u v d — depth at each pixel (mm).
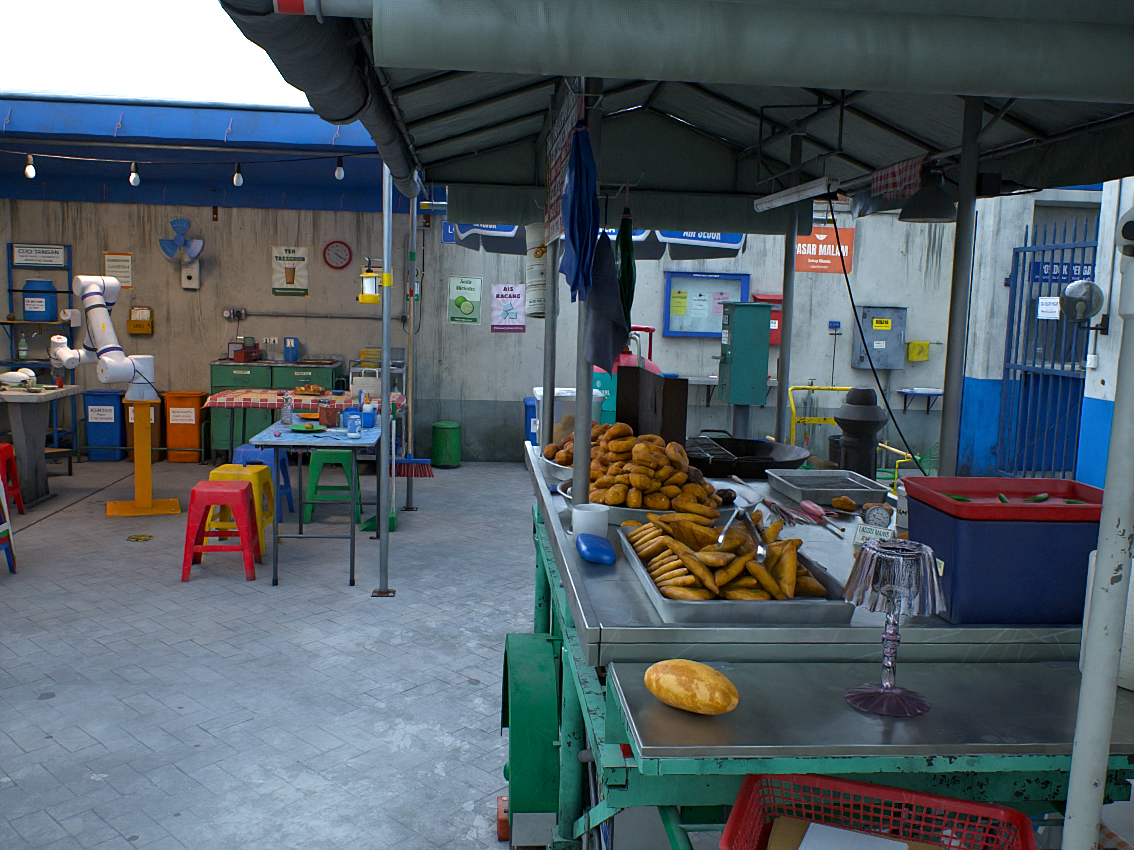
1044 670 1462
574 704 2096
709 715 1267
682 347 9257
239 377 8492
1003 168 2803
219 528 6046
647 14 1061
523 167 3841
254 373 8498
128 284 8785
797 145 3154
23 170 8350
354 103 1768
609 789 1472
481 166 3828
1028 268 8861
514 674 2430
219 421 8522
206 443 9006
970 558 1512
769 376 9078
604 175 3872
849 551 1994
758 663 1455
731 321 5695
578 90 1998
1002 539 1510
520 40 1051
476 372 9129
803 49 1075
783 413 3254
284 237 8848
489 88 2768
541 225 3020
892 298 9365
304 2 1046
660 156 3878
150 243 8761
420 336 9049
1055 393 9608
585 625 1451
